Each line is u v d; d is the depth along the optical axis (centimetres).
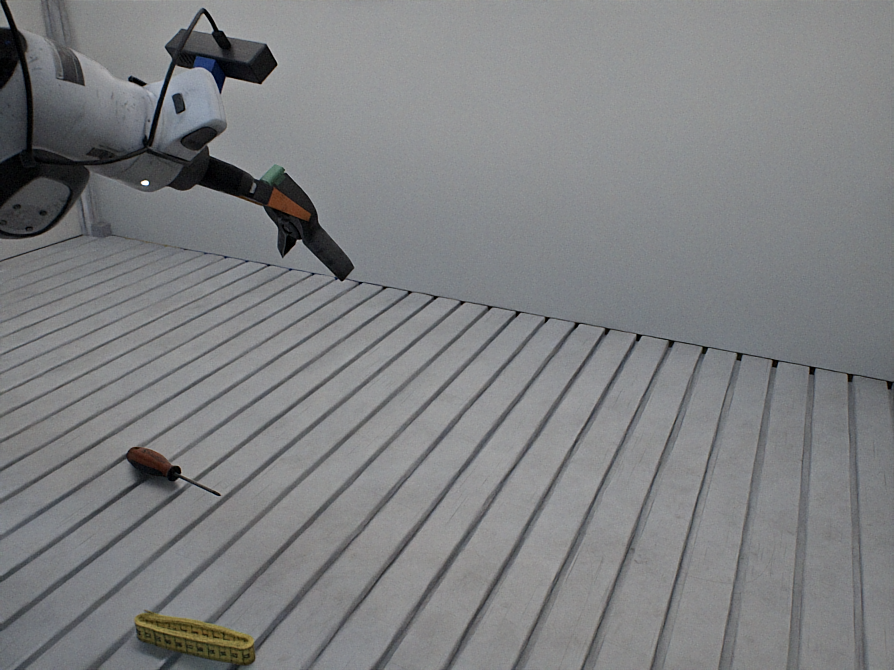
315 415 101.6
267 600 71.1
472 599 71.9
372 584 74.5
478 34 120.9
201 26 141.1
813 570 76.6
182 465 90.5
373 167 137.1
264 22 135.5
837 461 94.5
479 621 71.0
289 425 99.1
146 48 148.0
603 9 112.1
